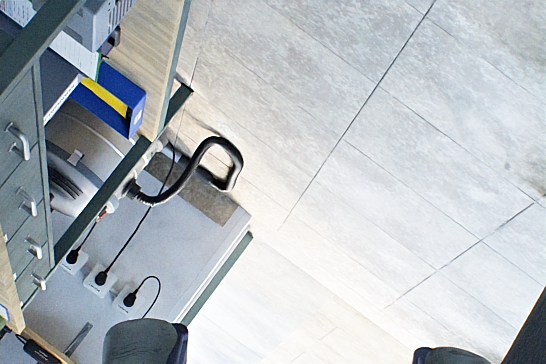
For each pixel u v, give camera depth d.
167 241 4.769
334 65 3.271
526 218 3.314
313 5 3.065
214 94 3.997
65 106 4.322
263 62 3.543
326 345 5.788
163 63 3.368
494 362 4.472
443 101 3.057
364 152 3.627
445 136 3.210
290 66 3.450
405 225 3.904
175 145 4.697
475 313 4.171
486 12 2.607
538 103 2.783
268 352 6.701
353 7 2.947
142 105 3.726
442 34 2.794
